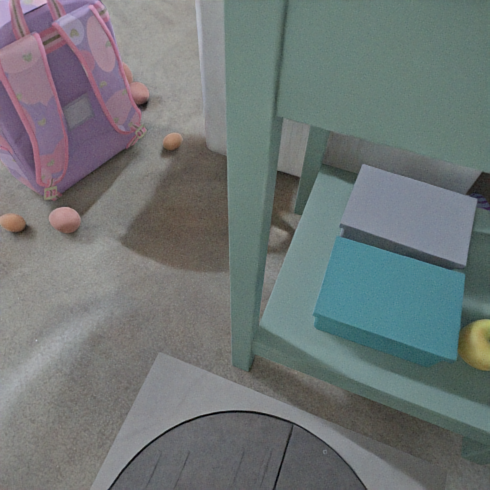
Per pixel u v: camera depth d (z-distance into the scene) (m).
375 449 0.757
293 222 1.018
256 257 0.460
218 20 0.786
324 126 0.293
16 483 0.731
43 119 0.858
